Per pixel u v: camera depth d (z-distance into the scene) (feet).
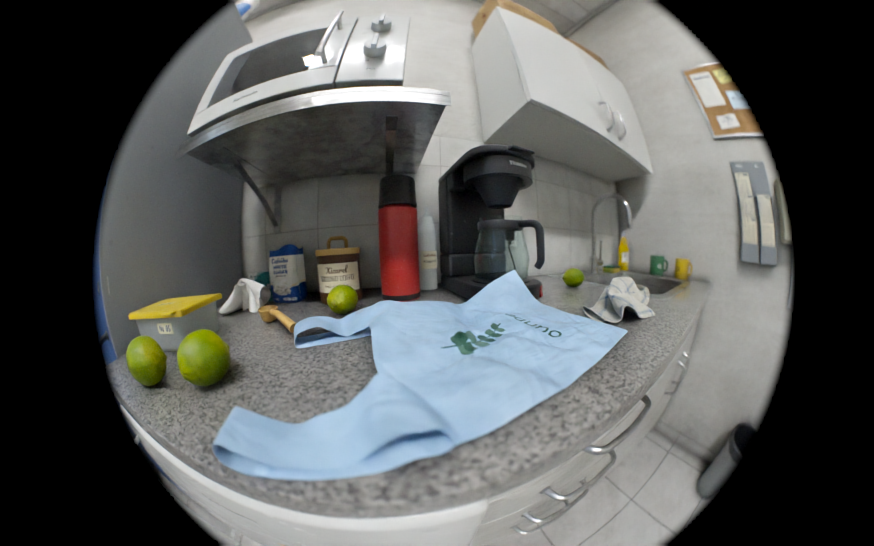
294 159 1.213
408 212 1.395
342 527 0.174
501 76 1.464
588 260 2.820
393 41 0.639
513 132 1.830
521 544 0.804
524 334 0.794
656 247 2.290
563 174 2.497
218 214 1.117
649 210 2.314
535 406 0.405
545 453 0.263
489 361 0.570
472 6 1.635
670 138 1.428
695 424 0.914
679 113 0.999
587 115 1.396
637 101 1.690
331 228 1.846
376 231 1.973
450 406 0.424
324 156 1.306
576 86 1.329
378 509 0.177
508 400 0.400
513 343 0.699
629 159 1.783
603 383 0.422
